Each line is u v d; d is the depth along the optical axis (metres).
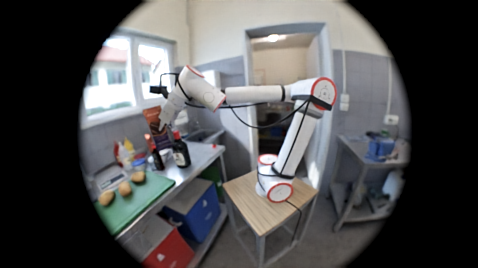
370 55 0.787
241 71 1.284
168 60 1.190
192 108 1.583
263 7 0.975
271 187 0.473
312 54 1.466
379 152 0.586
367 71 0.856
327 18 0.823
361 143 0.884
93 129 0.544
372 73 0.839
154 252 0.414
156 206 0.420
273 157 0.671
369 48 0.770
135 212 0.344
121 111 0.806
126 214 0.324
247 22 1.085
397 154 0.585
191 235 0.776
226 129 1.574
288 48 2.784
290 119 2.766
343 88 1.005
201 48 1.339
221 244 0.954
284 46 2.658
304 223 0.743
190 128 1.533
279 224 0.503
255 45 2.602
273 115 3.501
